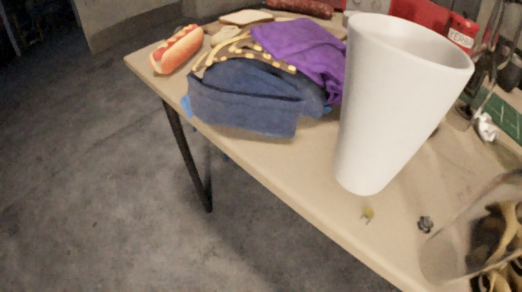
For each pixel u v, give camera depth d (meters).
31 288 0.603
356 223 0.181
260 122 0.233
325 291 0.716
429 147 0.238
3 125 1.587
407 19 0.923
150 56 0.345
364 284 0.714
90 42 2.355
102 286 0.703
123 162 1.195
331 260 0.804
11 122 1.606
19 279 0.612
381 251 0.160
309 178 0.219
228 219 0.957
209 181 1.101
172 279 0.763
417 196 0.193
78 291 0.663
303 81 0.251
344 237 0.177
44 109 1.692
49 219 0.899
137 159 1.210
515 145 0.226
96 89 1.828
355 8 0.615
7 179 1.070
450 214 0.172
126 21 2.615
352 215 0.187
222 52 0.251
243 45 0.240
